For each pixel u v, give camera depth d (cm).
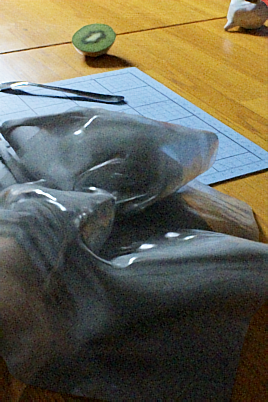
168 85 76.0
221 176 57.8
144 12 100.8
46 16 99.3
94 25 83.0
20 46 87.8
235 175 58.0
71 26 95.0
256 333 41.5
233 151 61.8
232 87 75.4
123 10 101.7
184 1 105.8
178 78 77.9
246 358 39.7
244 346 40.5
